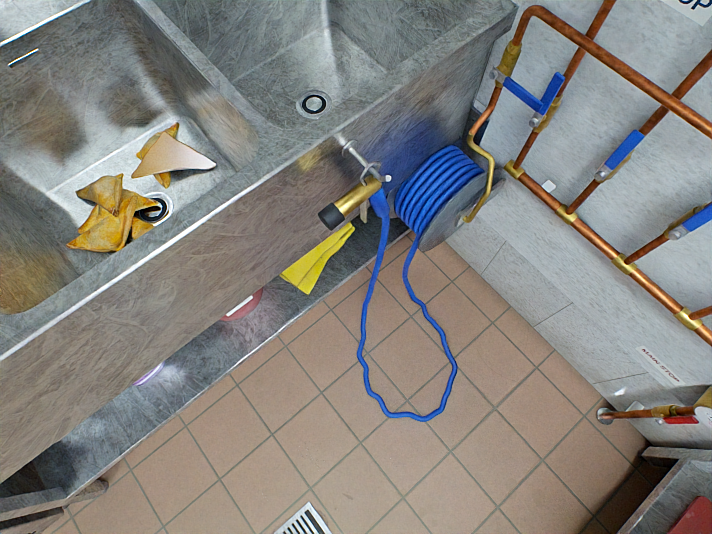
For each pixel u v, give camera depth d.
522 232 1.109
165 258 0.584
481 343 1.411
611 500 1.237
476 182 0.921
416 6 0.856
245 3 0.942
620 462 1.273
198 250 0.633
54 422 0.725
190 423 1.335
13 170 0.868
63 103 0.841
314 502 1.248
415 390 1.360
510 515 1.228
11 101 0.779
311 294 1.274
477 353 1.399
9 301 0.590
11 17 0.732
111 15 0.785
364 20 1.015
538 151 0.883
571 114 0.762
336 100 1.038
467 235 1.388
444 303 1.464
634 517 1.033
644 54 0.603
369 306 1.465
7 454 0.700
